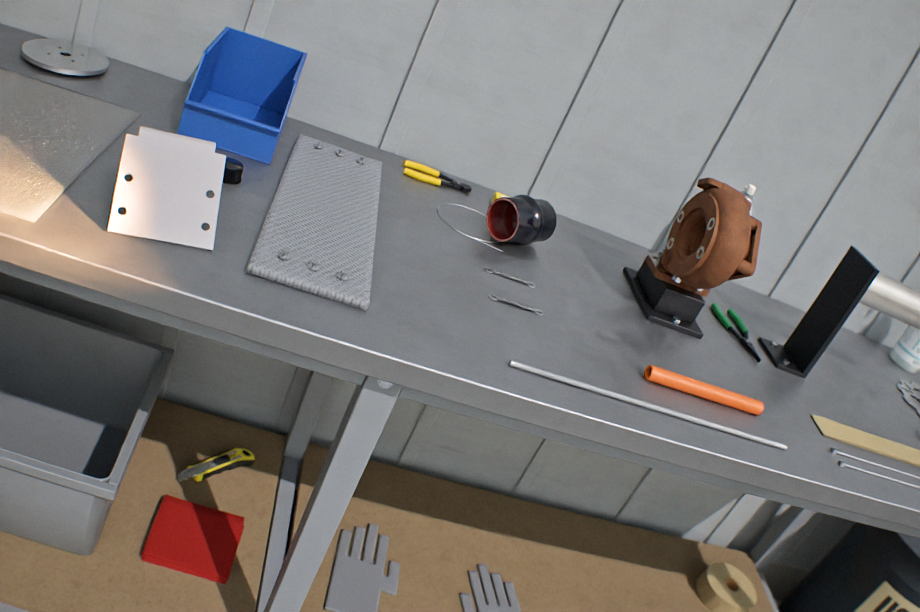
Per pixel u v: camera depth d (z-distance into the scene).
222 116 1.124
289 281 0.904
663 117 1.429
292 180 1.129
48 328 1.413
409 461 1.834
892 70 1.389
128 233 0.856
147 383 1.487
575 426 0.937
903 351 1.621
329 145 1.304
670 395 1.061
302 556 1.080
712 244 1.147
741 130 1.441
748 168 1.491
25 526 1.205
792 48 1.364
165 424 1.602
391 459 1.837
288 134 1.307
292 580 1.107
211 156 0.925
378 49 1.339
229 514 1.444
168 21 1.286
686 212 1.244
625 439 0.953
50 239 0.791
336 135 1.392
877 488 1.080
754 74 1.390
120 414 1.519
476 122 1.420
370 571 1.493
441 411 1.768
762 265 1.609
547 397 0.930
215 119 1.125
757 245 1.188
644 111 1.422
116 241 0.840
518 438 1.822
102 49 1.302
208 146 0.926
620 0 1.311
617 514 1.975
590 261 1.365
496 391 0.903
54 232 0.805
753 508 2.005
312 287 0.910
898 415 1.371
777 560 2.134
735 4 1.319
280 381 1.702
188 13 1.282
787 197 1.528
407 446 1.809
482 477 1.882
